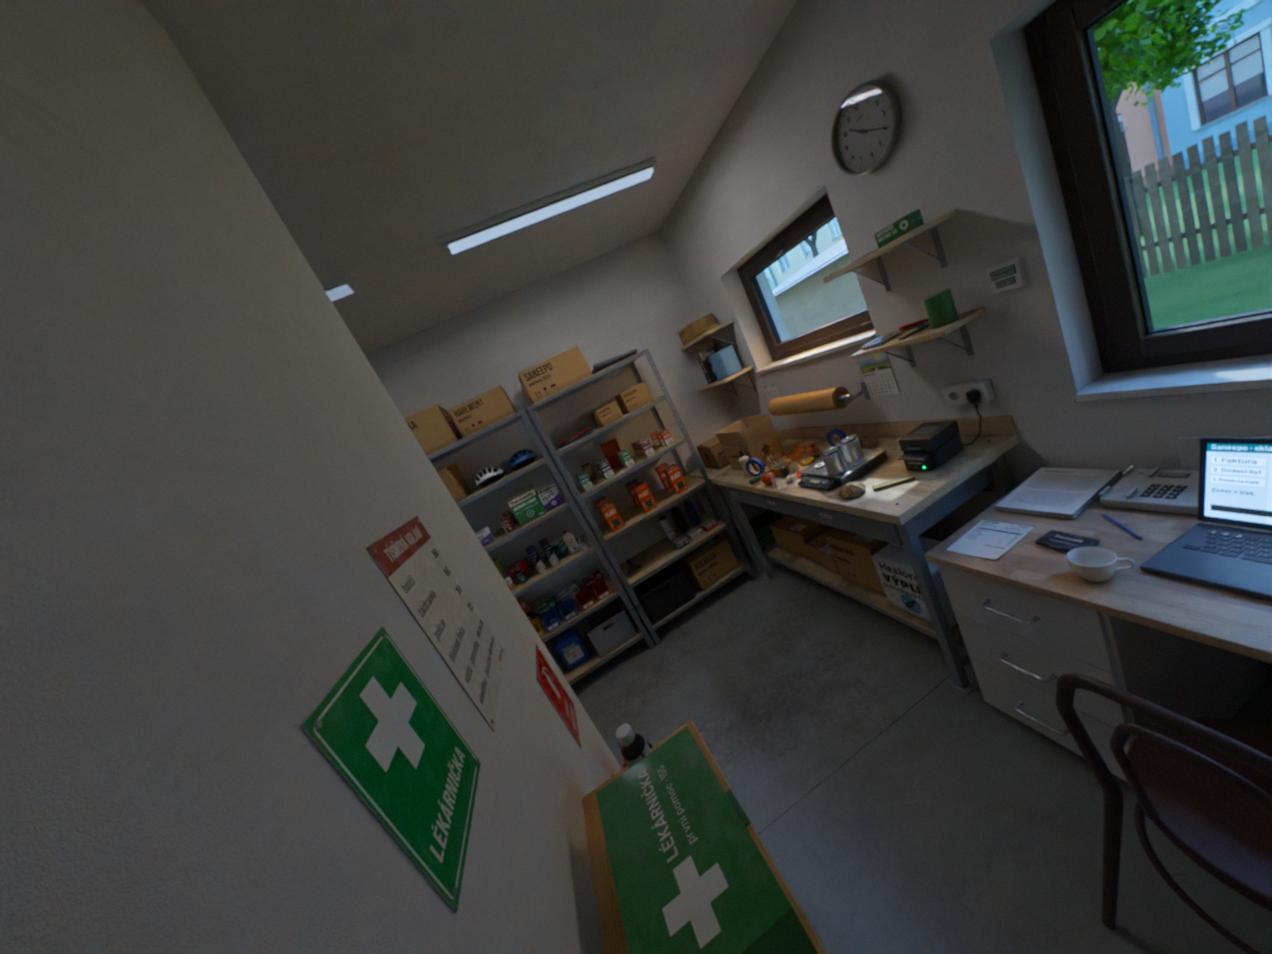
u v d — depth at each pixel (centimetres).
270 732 24.4
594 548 267.6
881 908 116.5
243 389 39.9
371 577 44.1
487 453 285.3
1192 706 111.0
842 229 173.9
